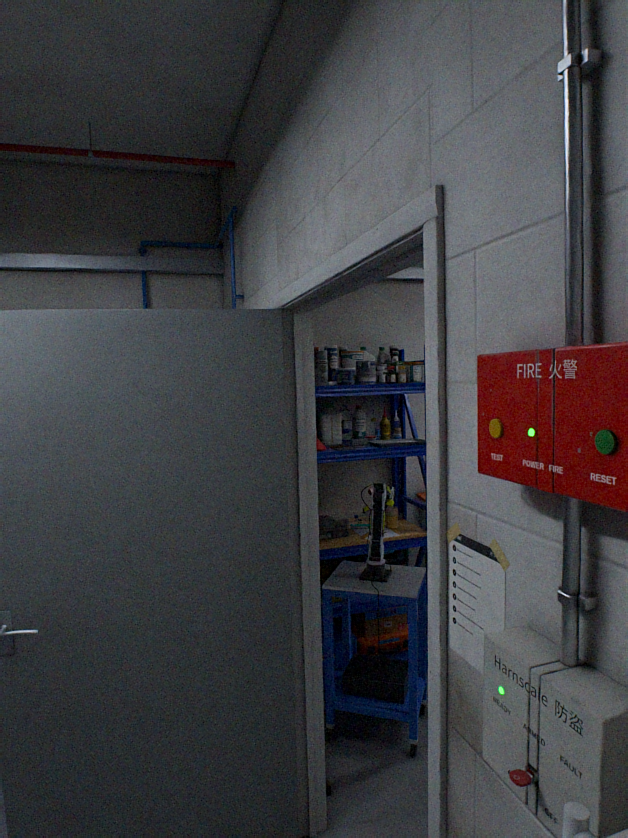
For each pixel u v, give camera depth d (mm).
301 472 1965
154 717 1873
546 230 651
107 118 2424
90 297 2990
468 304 818
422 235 964
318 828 2096
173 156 2575
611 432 500
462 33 790
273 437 1895
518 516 730
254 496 1895
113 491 1791
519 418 629
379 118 1076
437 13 851
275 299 1927
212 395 1840
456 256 841
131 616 1832
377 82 1075
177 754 1900
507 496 751
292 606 2001
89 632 1805
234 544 1892
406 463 3649
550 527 671
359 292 3468
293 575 1994
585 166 587
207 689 1907
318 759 2075
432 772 968
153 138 2645
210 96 2269
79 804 1837
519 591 735
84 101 2266
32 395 1717
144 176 3032
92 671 1816
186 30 1826
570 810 470
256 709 1951
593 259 585
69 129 2512
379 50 1058
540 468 598
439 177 875
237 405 1861
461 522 866
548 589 679
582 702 544
